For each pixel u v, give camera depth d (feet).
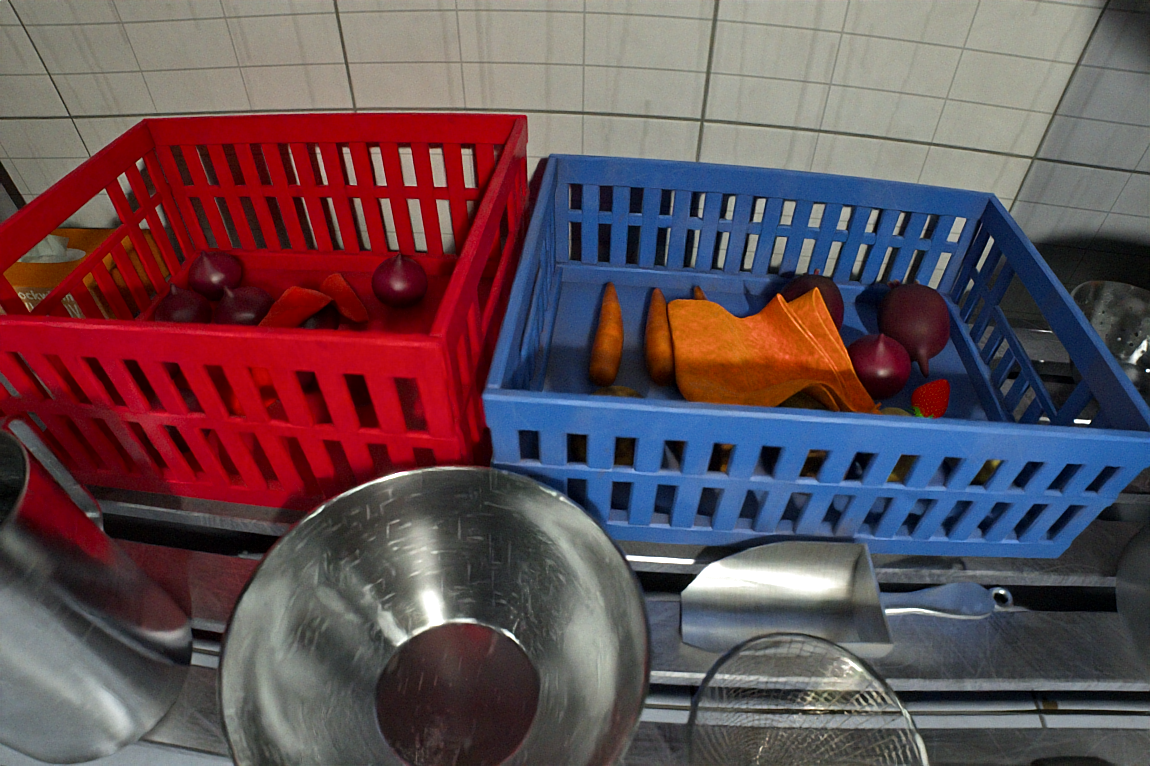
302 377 1.890
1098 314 2.174
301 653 1.265
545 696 1.364
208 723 1.300
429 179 2.154
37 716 1.049
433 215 2.256
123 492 1.724
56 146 2.412
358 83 2.197
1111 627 1.483
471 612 1.497
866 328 2.247
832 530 1.576
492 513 1.450
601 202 2.489
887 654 1.454
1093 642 1.456
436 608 1.487
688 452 1.378
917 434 1.285
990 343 1.997
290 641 1.256
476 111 2.259
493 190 1.628
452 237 2.649
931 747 1.296
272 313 1.888
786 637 1.253
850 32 1.949
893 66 2.009
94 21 2.048
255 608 1.193
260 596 1.209
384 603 1.436
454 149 2.070
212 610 1.491
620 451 1.659
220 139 2.063
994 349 1.977
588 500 1.529
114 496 1.713
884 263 2.569
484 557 1.477
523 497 1.406
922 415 1.887
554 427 1.350
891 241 2.182
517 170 1.895
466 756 1.279
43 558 0.975
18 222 1.572
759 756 1.263
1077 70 1.935
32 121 2.334
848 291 2.319
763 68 2.066
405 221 2.280
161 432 1.487
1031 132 2.105
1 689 0.970
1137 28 1.821
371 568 1.418
